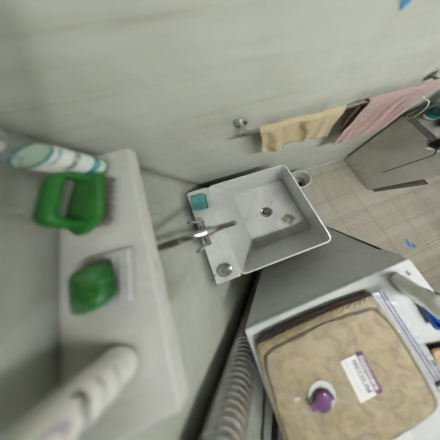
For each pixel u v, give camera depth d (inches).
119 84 10.49
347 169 66.85
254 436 16.77
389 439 13.34
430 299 14.61
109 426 7.45
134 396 7.83
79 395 6.30
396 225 57.93
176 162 23.24
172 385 7.99
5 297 7.88
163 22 8.28
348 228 57.39
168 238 19.85
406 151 39.21
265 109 18.04
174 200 25.11
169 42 9.18
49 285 9.34
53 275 9.68
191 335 16.03
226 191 35.90
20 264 8.78
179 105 13.66
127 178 12.43
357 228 57.41
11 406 6.75
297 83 15.71
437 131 32.08
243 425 12.10
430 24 14.02
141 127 14.66
